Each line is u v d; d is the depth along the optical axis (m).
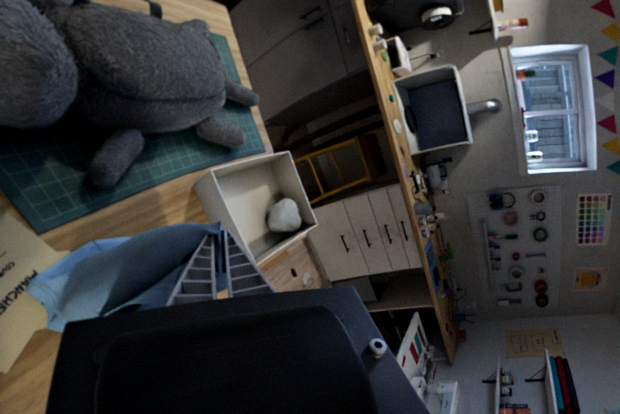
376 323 1.867
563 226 1.800
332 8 0.656
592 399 1.587
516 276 2.131
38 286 0.094
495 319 2.522
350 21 0.710
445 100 1.287
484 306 2.418
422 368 1.818
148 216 0.219
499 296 2.315
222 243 0.104
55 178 0.096
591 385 1.676
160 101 0.153
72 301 0.111
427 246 1.594
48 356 0.106
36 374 0.094
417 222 1.430
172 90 0.157
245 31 0.688
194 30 0.142
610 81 1.031
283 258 1.467
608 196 1.558
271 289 0.103
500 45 1.047
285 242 0.457
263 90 0.945
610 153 1.356
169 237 0.102
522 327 2.344
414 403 0.075
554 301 2.235
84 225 0.137
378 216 1.442
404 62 1.011
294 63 0.851
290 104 1.014
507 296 2.298
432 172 1.530
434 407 1.863
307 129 1.554
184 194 0.271
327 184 1.865
